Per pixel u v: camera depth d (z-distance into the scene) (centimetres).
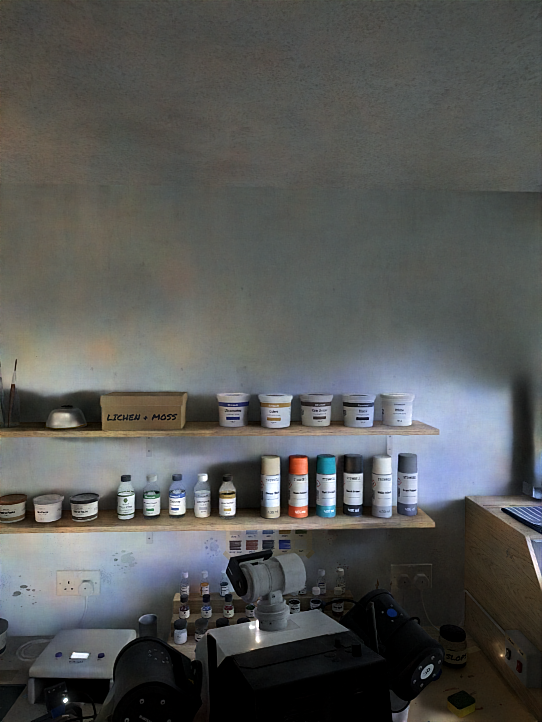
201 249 166.6
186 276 166.6
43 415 165.5
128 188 165.0
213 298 167.2
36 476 165.8
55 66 96.4
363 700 67.4
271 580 84.4
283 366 168.8
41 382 165.2
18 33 86.4
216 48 90.6
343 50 91.1
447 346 171.2
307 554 170.5
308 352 169.1
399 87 103.8
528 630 131.3
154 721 67.1
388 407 158.6
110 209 164.9
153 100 109.4
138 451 167.2
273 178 158.5
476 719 127.7
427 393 171.3
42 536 166.4
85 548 167.1
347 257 168.9
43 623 167.0
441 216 170.1
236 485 169.0
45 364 165.1
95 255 165.1
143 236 165.6
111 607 168.0
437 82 101.8
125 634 147.6
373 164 146.5
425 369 171.1
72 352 165.4
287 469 169.7
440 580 173.0
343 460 170.5
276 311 168.2
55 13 81.3
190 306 166.9
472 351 171.7
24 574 166.4
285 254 167.9
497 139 129.1
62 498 157.6
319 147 134.4
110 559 167.6
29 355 164.8
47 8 80.1
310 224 168.1
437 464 172.0
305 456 160.4
